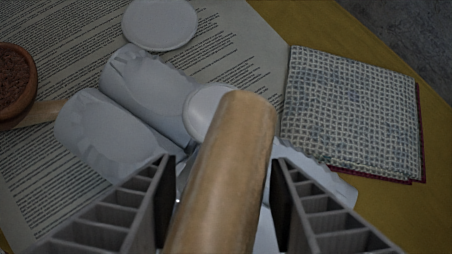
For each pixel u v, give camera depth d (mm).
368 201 447
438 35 476
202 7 531
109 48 481
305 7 562
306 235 80
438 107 526
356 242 83
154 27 495
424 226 444
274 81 496
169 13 508
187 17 508
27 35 472
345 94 479
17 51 369
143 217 87
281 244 103
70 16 494
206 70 488
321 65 492
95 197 401
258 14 541
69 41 477
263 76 497
